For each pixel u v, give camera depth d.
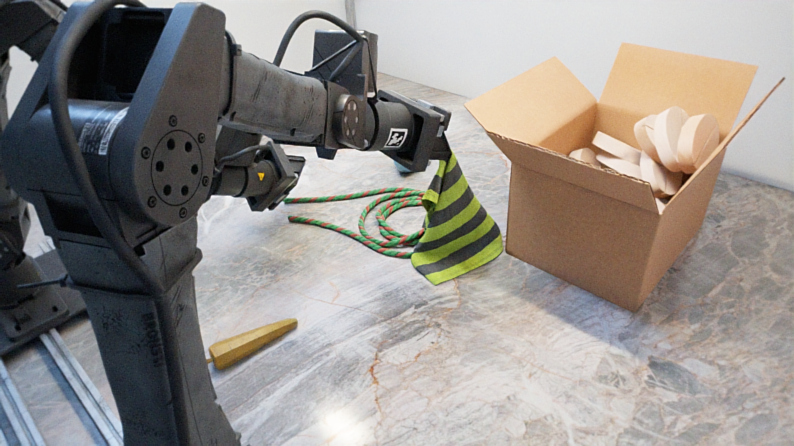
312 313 0.748
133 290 0.287
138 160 0.250
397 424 0.597
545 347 0.675
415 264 0.807
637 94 0.851
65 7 0.613
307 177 1.062
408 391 0.632
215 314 0.758
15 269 0.721
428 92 1.390
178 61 0.268
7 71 0.621
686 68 0.809
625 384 0.622
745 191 0.935
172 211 0.278
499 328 0.706
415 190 0.981
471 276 0.793
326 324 0.730
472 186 1.000
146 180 0.257
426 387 0.636
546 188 0.720
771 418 0.575
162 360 0.313
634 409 0.595
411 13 1.351
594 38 1.051
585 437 0.571
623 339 0.678
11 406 0.621
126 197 0.255
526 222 0.773
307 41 1.434
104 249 0.276
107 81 0.309
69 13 0.296
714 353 0.651
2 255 0.690
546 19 1.103
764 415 0.578
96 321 0.309
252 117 0.376
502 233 0.875
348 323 0.729
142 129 0.251
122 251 0.263
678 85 0.815
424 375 0.650
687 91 0.807
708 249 0.813
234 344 0.671
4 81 0.610
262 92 0.375
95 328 0.313
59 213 0.282
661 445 0.558
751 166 0.955
